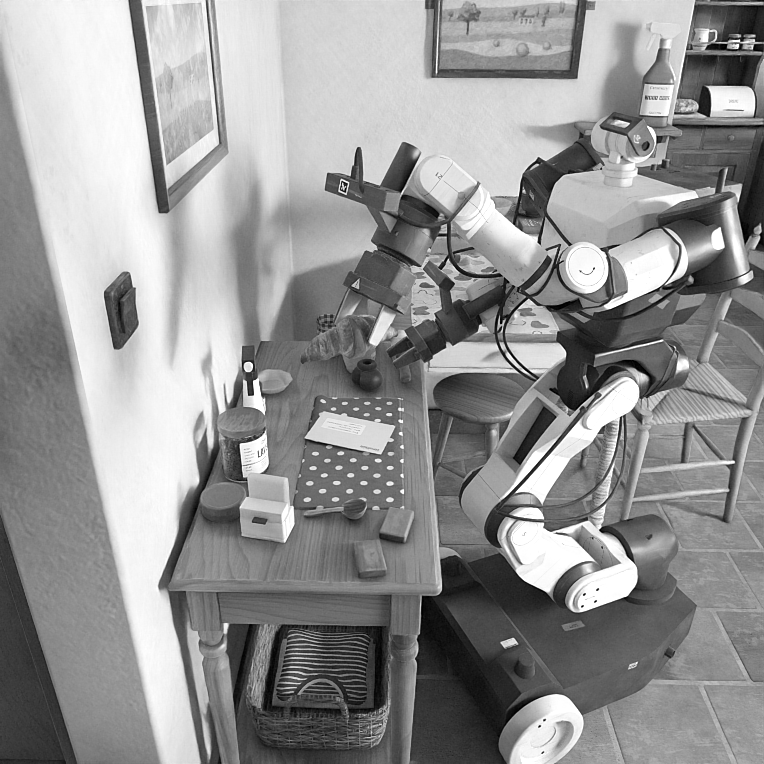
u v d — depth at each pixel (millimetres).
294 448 1463
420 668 1918
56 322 809
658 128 2251
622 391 1492
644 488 2618
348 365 1735
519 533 1547
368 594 1137
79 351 836
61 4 778
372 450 1448
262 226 2021
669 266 1144
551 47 2251
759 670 1917
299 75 2308
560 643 1779
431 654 1958
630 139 1254
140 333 1041
